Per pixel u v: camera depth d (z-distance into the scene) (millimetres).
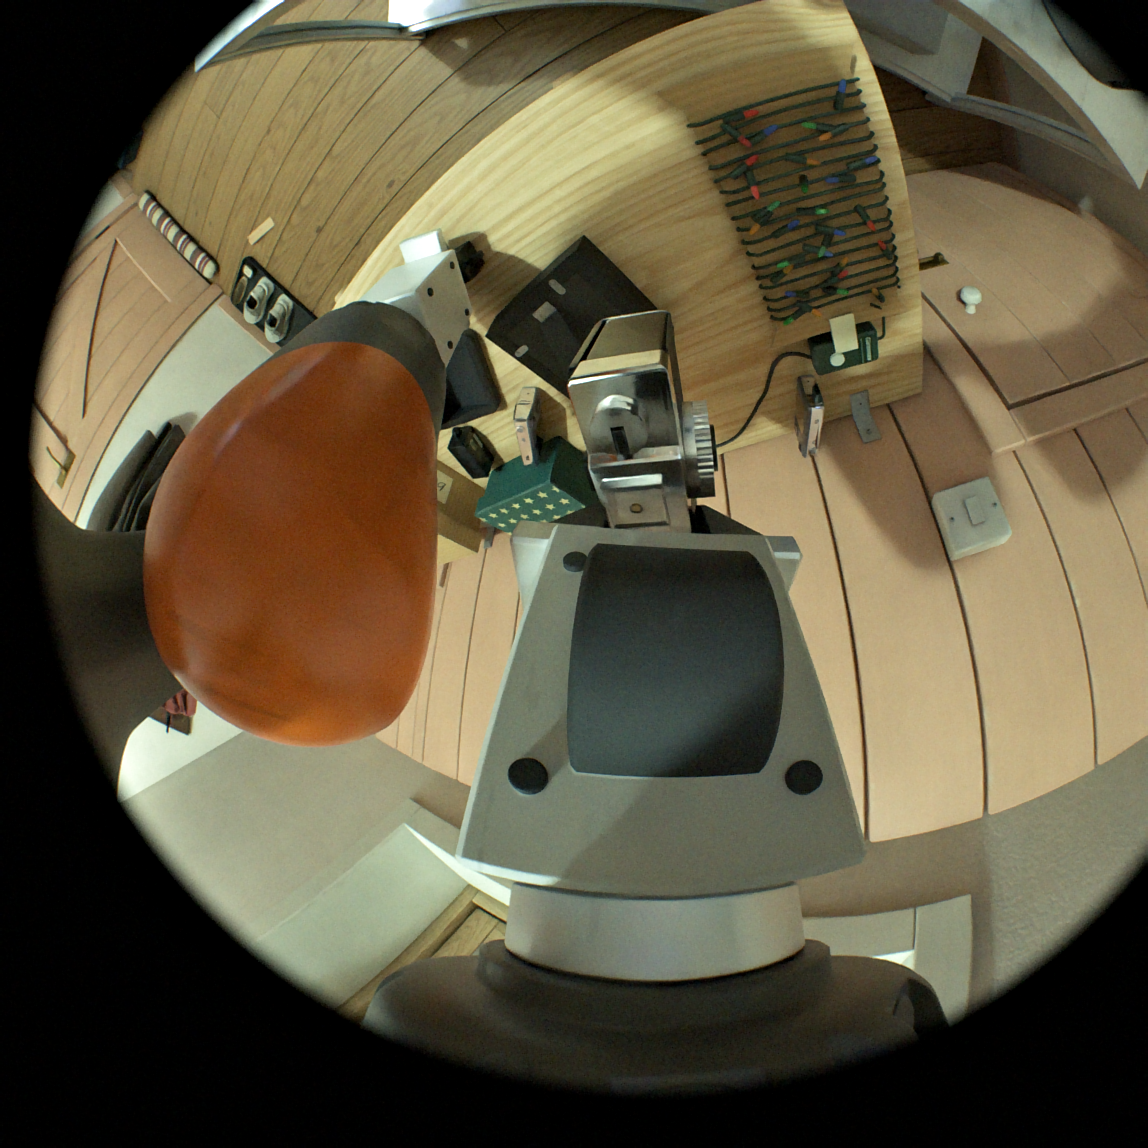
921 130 551
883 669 303
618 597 54
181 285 542
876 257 254
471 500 577
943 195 568
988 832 143
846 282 288
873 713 285
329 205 681
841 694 311
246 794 290
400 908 221
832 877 188
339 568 77
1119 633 159
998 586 274
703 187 242
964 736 223
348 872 204
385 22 209
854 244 256
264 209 584
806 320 327
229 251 635
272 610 56
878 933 104
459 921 262
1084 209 335
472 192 233
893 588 339
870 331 327
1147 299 203
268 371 85
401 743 553
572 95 175
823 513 421
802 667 66
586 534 100
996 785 174
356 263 881
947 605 298
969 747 214
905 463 395
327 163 563
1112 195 215
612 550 65
